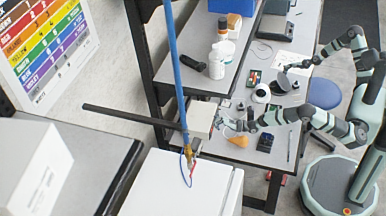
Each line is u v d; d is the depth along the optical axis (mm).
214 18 2018
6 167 596
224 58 1693
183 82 1662
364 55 1600
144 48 1548
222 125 2114
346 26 4018
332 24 4060
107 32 1487
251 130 1803
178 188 1793
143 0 1382
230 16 1871
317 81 2651
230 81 1647
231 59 1711
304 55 2514
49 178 663
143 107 2005
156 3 1373
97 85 1491
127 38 1668
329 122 1643
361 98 1810
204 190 1776
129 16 1439
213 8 2040
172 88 1676
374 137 1779
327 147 2885
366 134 1708
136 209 1724
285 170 1873
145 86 1732
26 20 1031
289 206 2549
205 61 1758
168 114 2442
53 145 671
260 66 2461
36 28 1078
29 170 598
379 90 1713
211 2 2015
